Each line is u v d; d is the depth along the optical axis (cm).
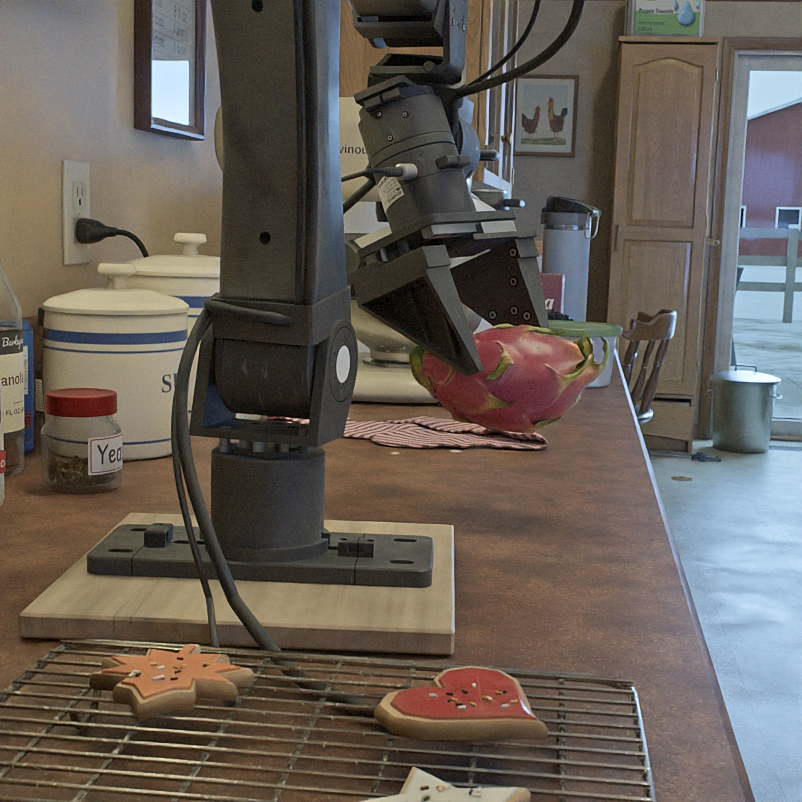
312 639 60.8
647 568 77.8
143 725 51.8
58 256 135.7
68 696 50.1
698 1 605.0
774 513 500.5
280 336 66.7
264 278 67.7
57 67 133.0
